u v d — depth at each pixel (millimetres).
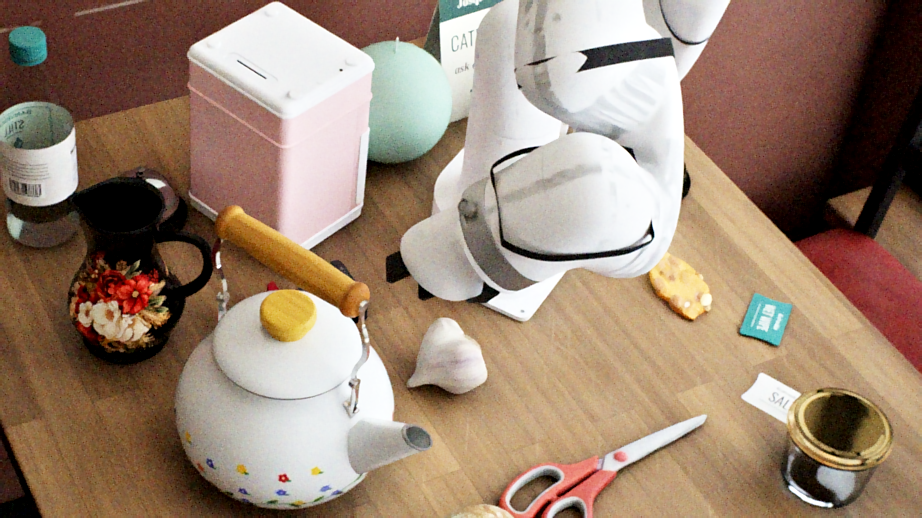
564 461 1383
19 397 1401
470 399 1428
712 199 1643
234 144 1488
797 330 1513
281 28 1497
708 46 2178
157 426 1386
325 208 1537
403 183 1635
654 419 1423
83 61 1737
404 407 1417
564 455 1387
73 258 1530
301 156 1462
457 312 1506
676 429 1406
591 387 1446
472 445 1390
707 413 1432
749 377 1466
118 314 1390
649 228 1064
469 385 1404
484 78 1393
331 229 1565
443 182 1522
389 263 1137
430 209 1608
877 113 2380
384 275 1536
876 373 1479
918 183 2368
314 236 1546
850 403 1357
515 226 1048
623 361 1472
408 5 1893
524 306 1509
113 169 1626
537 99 1068
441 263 1092
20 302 1484
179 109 1701
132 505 1324
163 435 1379
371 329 1484
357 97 1482
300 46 1479
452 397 1429
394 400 1422
